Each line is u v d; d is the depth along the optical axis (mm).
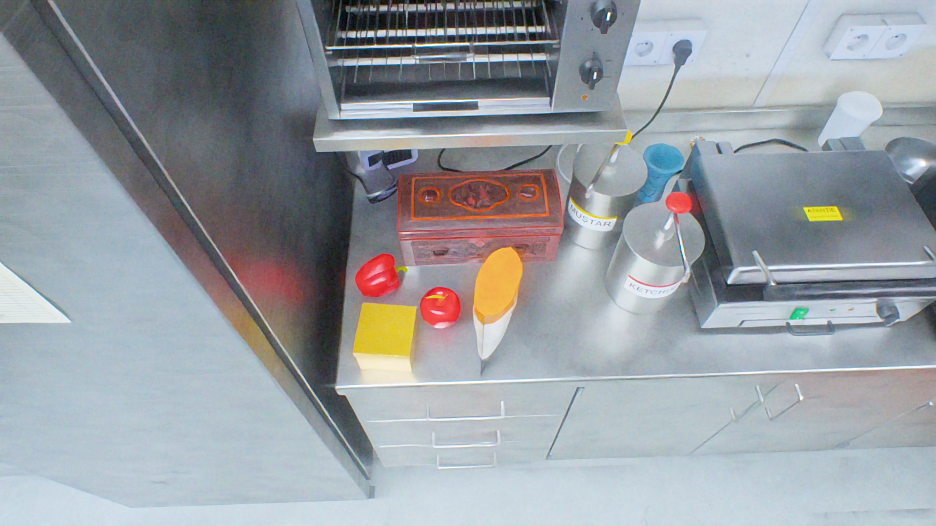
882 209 1019
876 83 1311
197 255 605
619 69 802
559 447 1527
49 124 410
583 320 1110
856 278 986
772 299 897
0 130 414
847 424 1430
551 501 1728
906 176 1305
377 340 1007
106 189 472
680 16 1150
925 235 986
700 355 1066
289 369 949
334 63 830
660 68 1257
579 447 1534
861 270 963
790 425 1421
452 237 1107
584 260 1187
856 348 1071
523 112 863
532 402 1210
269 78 853
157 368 787
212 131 646
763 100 1340
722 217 1014
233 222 698
